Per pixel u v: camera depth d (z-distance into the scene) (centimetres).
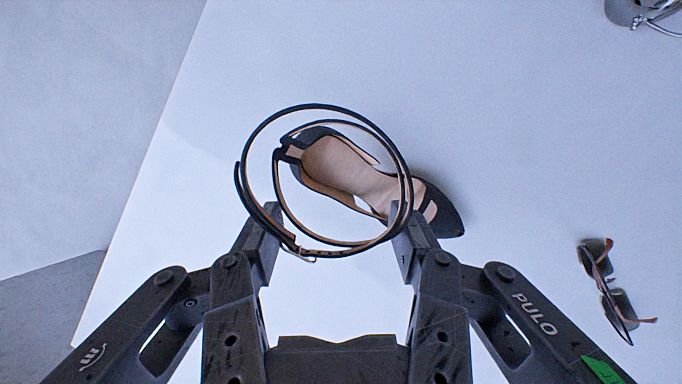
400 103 27.6
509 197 27.5
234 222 32.7
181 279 7.1
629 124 24.9
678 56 23.5
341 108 7.6
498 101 26.2
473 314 7.8
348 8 27.0
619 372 5.0
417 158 28.2
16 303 96.5
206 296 7.3
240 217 32.5
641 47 23.8
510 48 25.4
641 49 23.8
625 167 25.5
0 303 94.2
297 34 28.1
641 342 27.7
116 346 5.5
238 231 32.8
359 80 27.9
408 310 31.1
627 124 24.9
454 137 27.4
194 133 31.7
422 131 27.7
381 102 27.9
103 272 37.1
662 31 20.9
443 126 27.4
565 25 24.4
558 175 26.4
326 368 5.2
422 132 27.8
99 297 37.9
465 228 28.6
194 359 37.0
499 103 26.2
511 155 26.8
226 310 5.7
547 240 27.6
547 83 25.3
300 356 5.4
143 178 33.7
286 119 29.7
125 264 36.3
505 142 26.7
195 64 30.3
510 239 28.1
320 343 5.7
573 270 27.6
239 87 30.0
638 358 28.0
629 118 24.8
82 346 5.5
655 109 24.4
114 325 5.9
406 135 28.0
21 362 82.8
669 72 23.8
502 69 25.7
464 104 26.7
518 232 27.9
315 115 29.2
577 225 26.9
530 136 26.3
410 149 28.2
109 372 5.1
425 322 5.5
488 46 25.6
